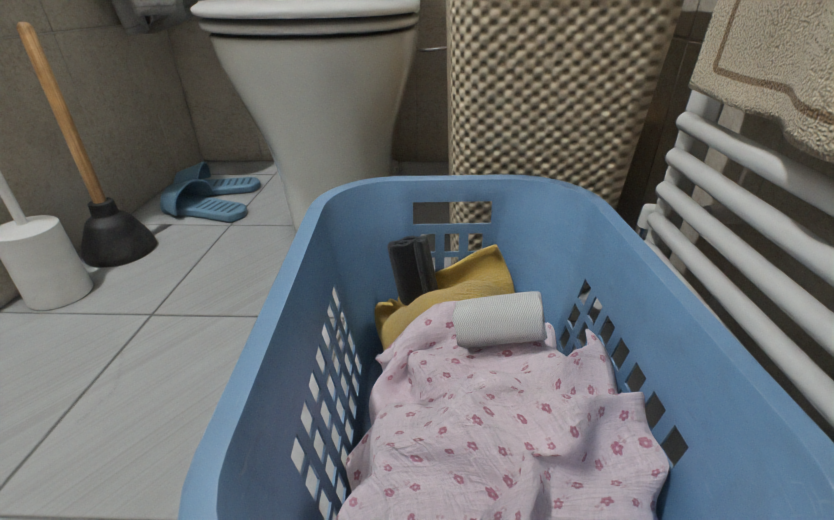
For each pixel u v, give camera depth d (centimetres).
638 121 60.3
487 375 38.6
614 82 57.1
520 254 61.7
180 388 60.0
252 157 140.1
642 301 40.1
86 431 54.3
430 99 128.7
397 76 76.3
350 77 67.4
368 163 84.4
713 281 43.1
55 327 71.1
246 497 25.0
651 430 36.9
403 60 75.5
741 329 52.8
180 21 106.3
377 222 59.6
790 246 33.7
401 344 48.2
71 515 45.5
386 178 58.9
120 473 49.4
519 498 28.3
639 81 56.9
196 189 111.7
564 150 62.5
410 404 43.5
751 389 27.8
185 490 22.1
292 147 77.8
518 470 31.4
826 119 27.5
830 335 30.3
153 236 93.7
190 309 74.9
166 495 47.2
